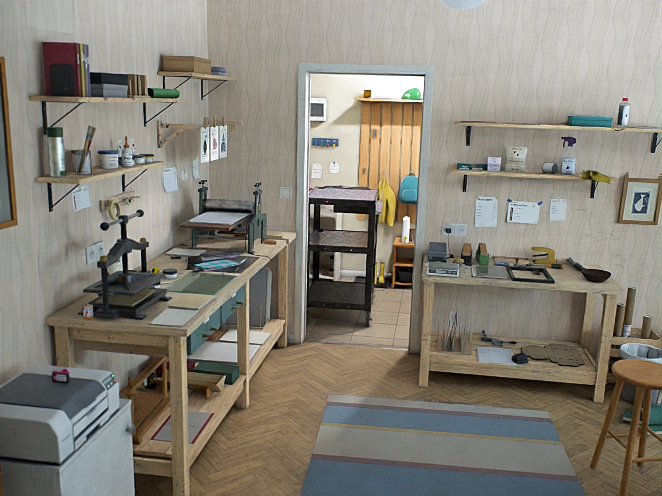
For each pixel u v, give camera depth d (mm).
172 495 3052
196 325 2868
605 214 4445
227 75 4637
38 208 2758
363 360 4704
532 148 4426
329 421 3785
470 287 4697
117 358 3555
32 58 2654
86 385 2461
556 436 3691
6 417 2209
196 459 3360
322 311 5763
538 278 4125
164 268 3709
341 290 5726
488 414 3929
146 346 2922
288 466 3321
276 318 4979
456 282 4078
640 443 3350
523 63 4319
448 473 3289
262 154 4721
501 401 4120
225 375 3720
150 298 3009
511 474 3298
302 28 4489
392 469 3310
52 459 2215
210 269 3689
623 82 4251
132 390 3003
